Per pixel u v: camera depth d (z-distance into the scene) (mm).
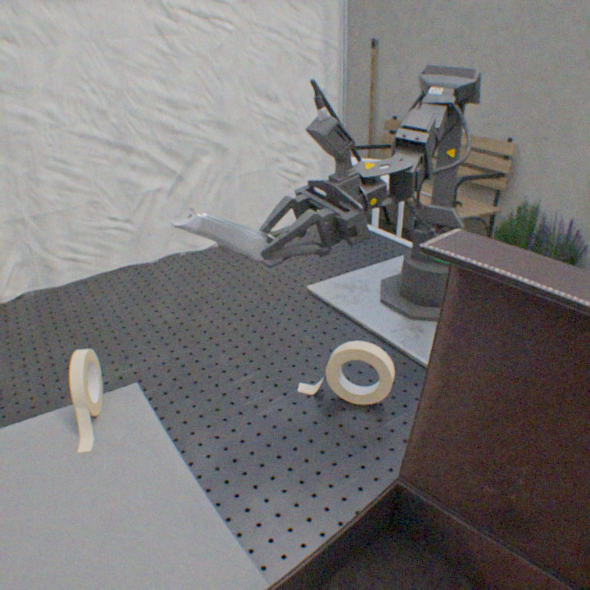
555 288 251
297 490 522
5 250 918
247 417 638
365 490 519
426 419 402
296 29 1101
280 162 1237
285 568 427
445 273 838
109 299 953
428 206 849
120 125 962
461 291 350
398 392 681
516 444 337
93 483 519
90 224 1015
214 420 632
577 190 2250
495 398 345
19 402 647
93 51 862
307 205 581
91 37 847
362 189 554
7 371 716
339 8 1118
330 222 519
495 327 334
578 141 2157
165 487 522
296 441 596
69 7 794
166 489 519
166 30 926
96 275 2800
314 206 568
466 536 385
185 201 1122
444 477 399
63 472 530
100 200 1008
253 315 892
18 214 910
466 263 287
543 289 250
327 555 381
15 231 923
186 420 631
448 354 371
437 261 871
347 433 607
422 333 805
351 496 512
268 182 1246
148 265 1108
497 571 366
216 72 1036
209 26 979
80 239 1009
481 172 2642
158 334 831
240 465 558
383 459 563
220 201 1187
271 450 582
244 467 555
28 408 636
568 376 295
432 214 849
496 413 347
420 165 581
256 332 837
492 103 2547
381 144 3463
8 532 439
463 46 2574
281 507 500
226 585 407
